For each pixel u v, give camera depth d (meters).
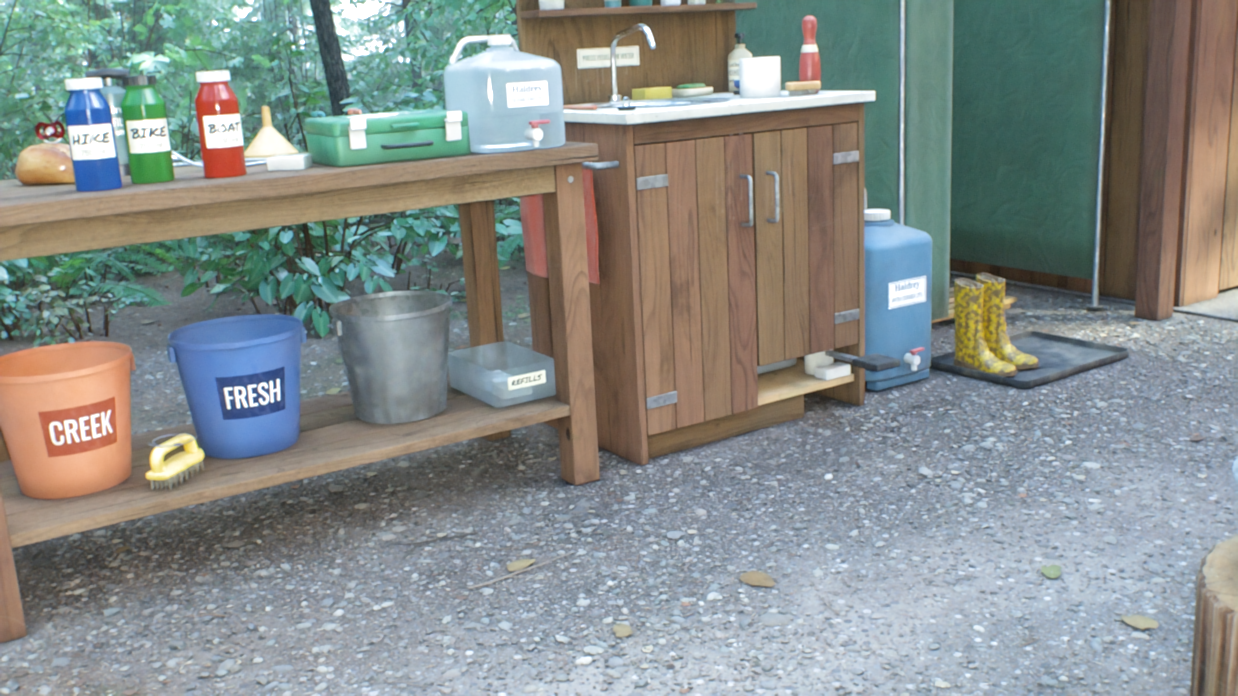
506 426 2.792
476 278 3.180
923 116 3.778
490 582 2.418
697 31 3.513
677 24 3.471
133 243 2.279
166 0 12.714
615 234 2.954
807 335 3.268
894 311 3.514
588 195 2.945
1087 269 4.444
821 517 2.668
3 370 2.502
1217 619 1.633
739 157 3.039
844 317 3.328
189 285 5.008
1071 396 3.433
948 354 3.838
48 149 2.428
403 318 2.718
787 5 4.064
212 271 5.011
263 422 2.607
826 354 3.397
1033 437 3.107
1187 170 4.222
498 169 2.636
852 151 3.239
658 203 2.928
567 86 3.311
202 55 9.817
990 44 4.617
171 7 10.210
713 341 3.095
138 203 2.245
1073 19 4.304
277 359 2.591
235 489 2.468
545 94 2.673
